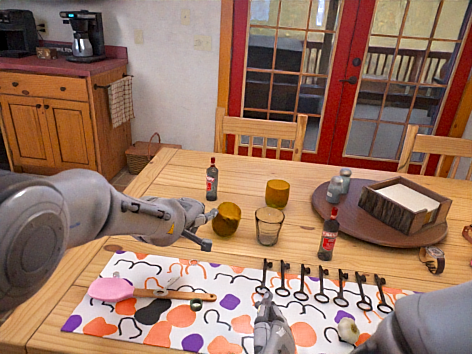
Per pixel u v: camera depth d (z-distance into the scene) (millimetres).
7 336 670
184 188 1251
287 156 3093
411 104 2767
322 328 728
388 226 1036
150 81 2967
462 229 1117
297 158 1716
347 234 1051
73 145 2627
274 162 1516
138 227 437
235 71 2835
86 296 767
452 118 2763
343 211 1099
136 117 3127
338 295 816
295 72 2785
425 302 259
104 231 350
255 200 1204
